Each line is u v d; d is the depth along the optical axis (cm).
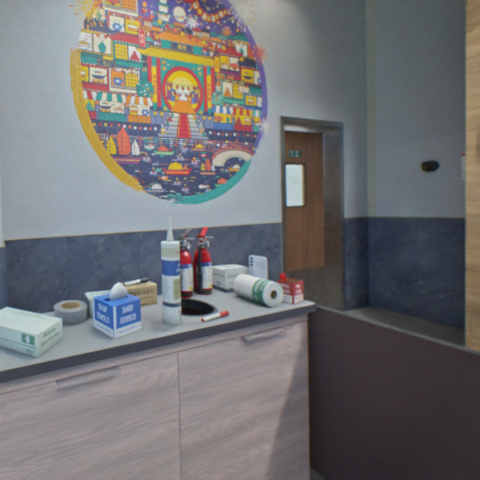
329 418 115.8
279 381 107.4
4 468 73.7
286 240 299.3
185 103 236.6
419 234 283.1
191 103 238.7
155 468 89.2
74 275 204.6
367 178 321.4
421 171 280.9
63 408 78.9
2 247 154.0
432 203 274.7
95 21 208.8
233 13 252.8
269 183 270.2
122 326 88.2
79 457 80.6
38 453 76.6
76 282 205.2
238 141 256.6
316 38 290.1
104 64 211.6
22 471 75.3
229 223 254.3
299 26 281.5
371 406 100.2
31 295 194.4
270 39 268.3
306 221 309.4
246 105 259.3
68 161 203.2
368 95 317.7
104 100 212.0
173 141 233.1
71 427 79.7
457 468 82.5
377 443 101.0
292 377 109.7
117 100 215.6
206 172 244.9
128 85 218.6
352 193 312.9
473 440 78.1
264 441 105.1
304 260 309.1
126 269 218.7
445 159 265.8
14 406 74.3
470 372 75.8
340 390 109.1
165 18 229.0
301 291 112.5
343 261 306.6
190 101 238.3
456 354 77.5
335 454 116.8
